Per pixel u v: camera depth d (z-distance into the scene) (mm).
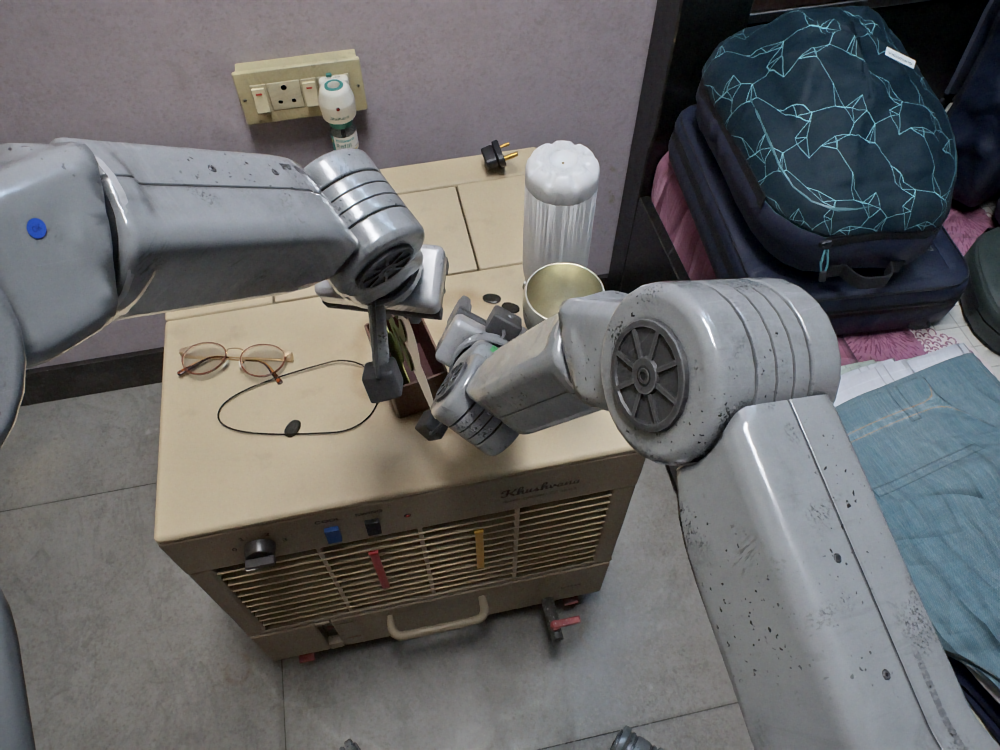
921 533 741
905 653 313
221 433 834
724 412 337
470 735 1164
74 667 1227
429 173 1084
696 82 1115
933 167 836
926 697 307
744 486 331
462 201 1050
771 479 326
